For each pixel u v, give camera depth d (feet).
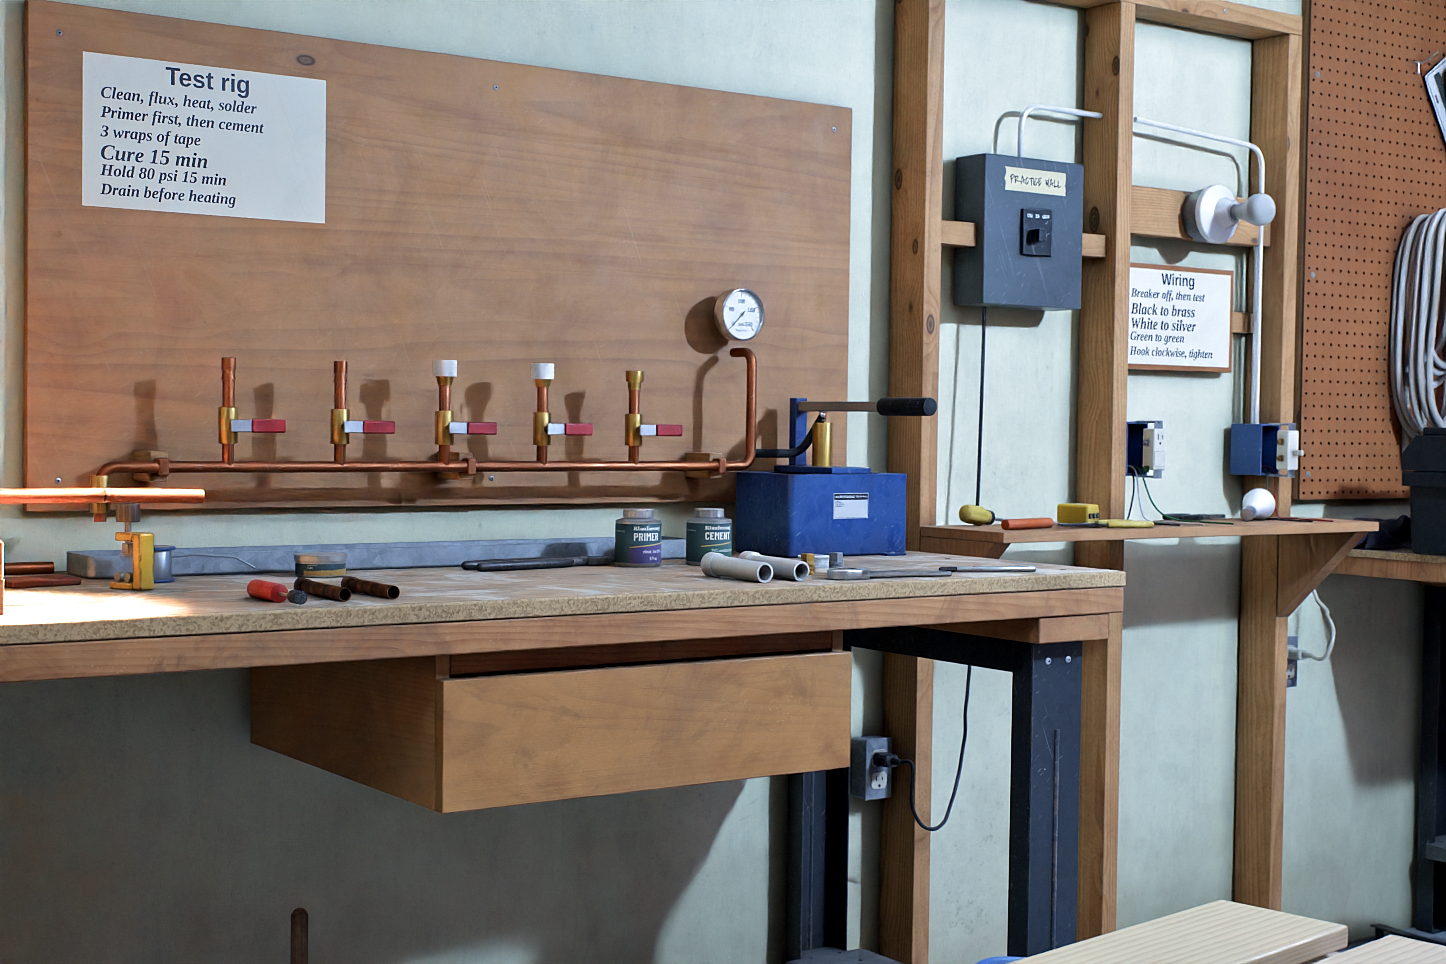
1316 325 13.167
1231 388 12.819
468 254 9.494
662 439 10.181
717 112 10.309
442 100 9.385
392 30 9.298
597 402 9.945
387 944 9.450
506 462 9.341
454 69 9.416
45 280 8.340
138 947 8.744
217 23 8.736
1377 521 13.181
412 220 9.317
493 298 9.582
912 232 10.928
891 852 11.116
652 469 9.819
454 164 9.434
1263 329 12.743
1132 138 11.764
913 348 10.929
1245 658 12.883
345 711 8.055
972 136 11.439
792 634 8.368
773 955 10.805
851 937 11.122
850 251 10.944
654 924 10.342
